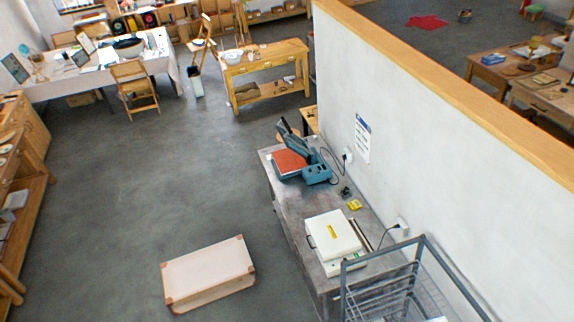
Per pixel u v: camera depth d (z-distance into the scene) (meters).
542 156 1.084
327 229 2.303
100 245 3.615
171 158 4.583
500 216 1.319
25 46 5.150
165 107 5.598
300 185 2.812
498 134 1.204
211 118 5.203
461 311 1.765
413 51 1.710
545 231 1.141
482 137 1.297
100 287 3.239
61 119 5.680
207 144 4.727
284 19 8.010
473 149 1.360
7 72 5.150
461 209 1.537
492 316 1.532
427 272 1.842
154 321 2.935
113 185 4.305
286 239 3.416
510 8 7.069
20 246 3.496
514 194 1.224
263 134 4.757
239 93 5.267
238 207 3.802
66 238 3.738
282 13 7.821
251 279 3.027
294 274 3.121
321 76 2.809
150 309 3.020
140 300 3.095
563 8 6.169
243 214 3.719
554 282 1.161
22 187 4.198
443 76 1.504
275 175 2.932
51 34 6.560
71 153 4.922
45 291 3.271
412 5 7.790
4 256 3.422
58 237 3.762
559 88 3.421
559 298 1.159
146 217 3.840
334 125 2.833
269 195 3.886
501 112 1.272
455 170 1.503
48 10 6.389
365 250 2.296
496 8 7.147
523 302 1.326
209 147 4.671
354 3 8.109
